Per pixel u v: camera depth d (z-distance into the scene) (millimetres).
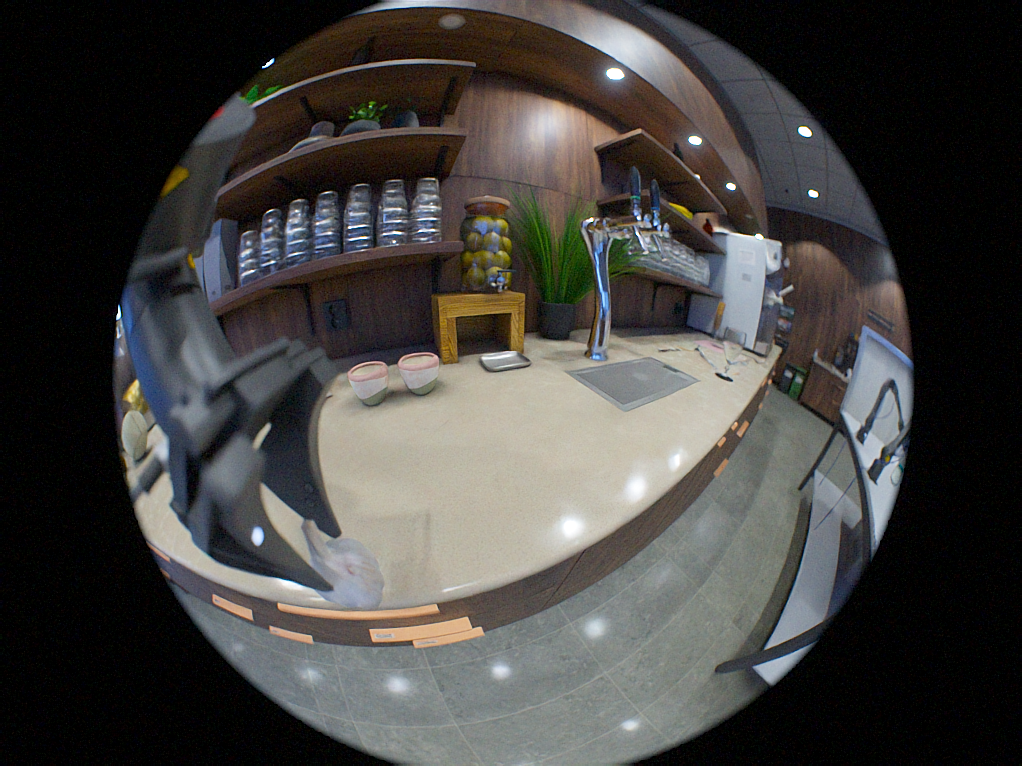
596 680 290
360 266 462
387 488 233
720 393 457
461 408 406
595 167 701
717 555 665
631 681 239
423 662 363
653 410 398
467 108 423
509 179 629
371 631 188
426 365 408
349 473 243
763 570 418
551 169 656
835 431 451
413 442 315
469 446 315
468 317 770
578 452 305
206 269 158
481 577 151
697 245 985
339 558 86
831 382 1149
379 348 713
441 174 520
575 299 774
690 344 921
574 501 230
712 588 509
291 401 74
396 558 156
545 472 273
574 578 367
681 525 920
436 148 359
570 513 216
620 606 599
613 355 692
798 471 877
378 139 255
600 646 440
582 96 455
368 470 254
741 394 449
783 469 987
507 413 394
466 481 257
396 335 723
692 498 736
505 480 261
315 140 194
